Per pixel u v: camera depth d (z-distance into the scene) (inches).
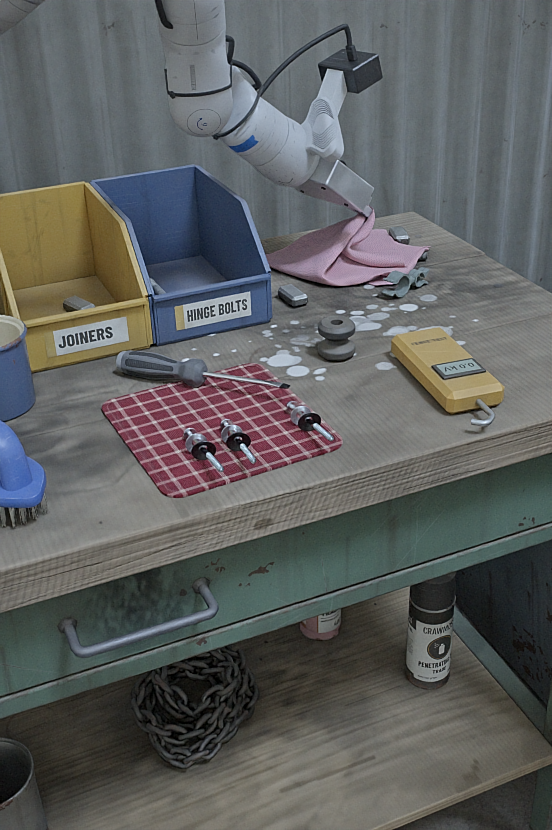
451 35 67.40
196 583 37.29
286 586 39.38
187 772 52.74
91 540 33.01
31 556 32.37
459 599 73.45
